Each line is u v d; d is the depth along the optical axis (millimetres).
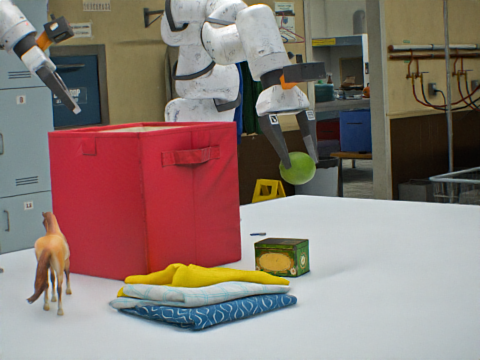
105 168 1806
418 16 8522
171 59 6259
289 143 7326
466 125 9190
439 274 1741
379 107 8201
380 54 8126
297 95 1813
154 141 1763
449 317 1440
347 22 13794
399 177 8399
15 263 2058
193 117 2412
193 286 1569
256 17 1796
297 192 7186
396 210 2538
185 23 2157
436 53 8756
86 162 1841
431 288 1636
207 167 1876
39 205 5125
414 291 1622
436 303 1531
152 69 6314
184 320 1450
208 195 1883
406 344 1315
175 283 1564
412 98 8497
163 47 6374
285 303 1557
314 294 1644
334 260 1925
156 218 1777
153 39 6308
